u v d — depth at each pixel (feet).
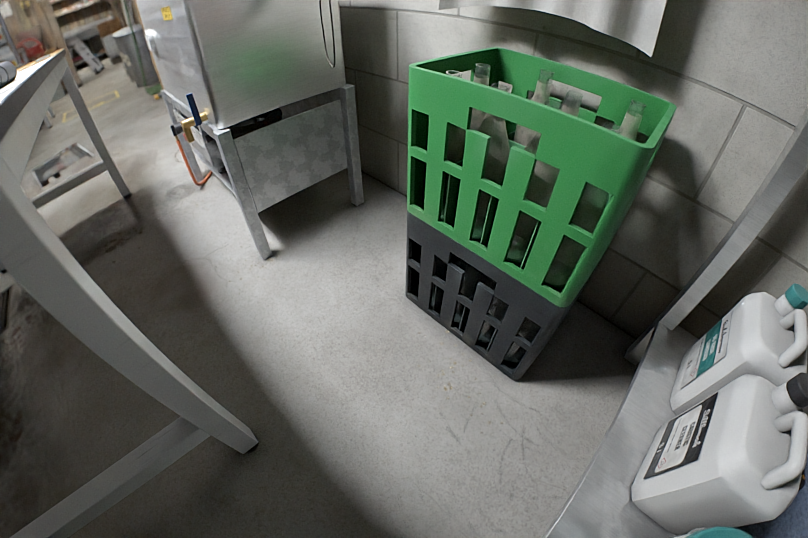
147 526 1.683
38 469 1.786
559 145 1.314
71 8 15.948
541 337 2.034
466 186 1.855
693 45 1.382
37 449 1.901
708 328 2.120
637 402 1.780
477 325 2.501
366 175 4.688
